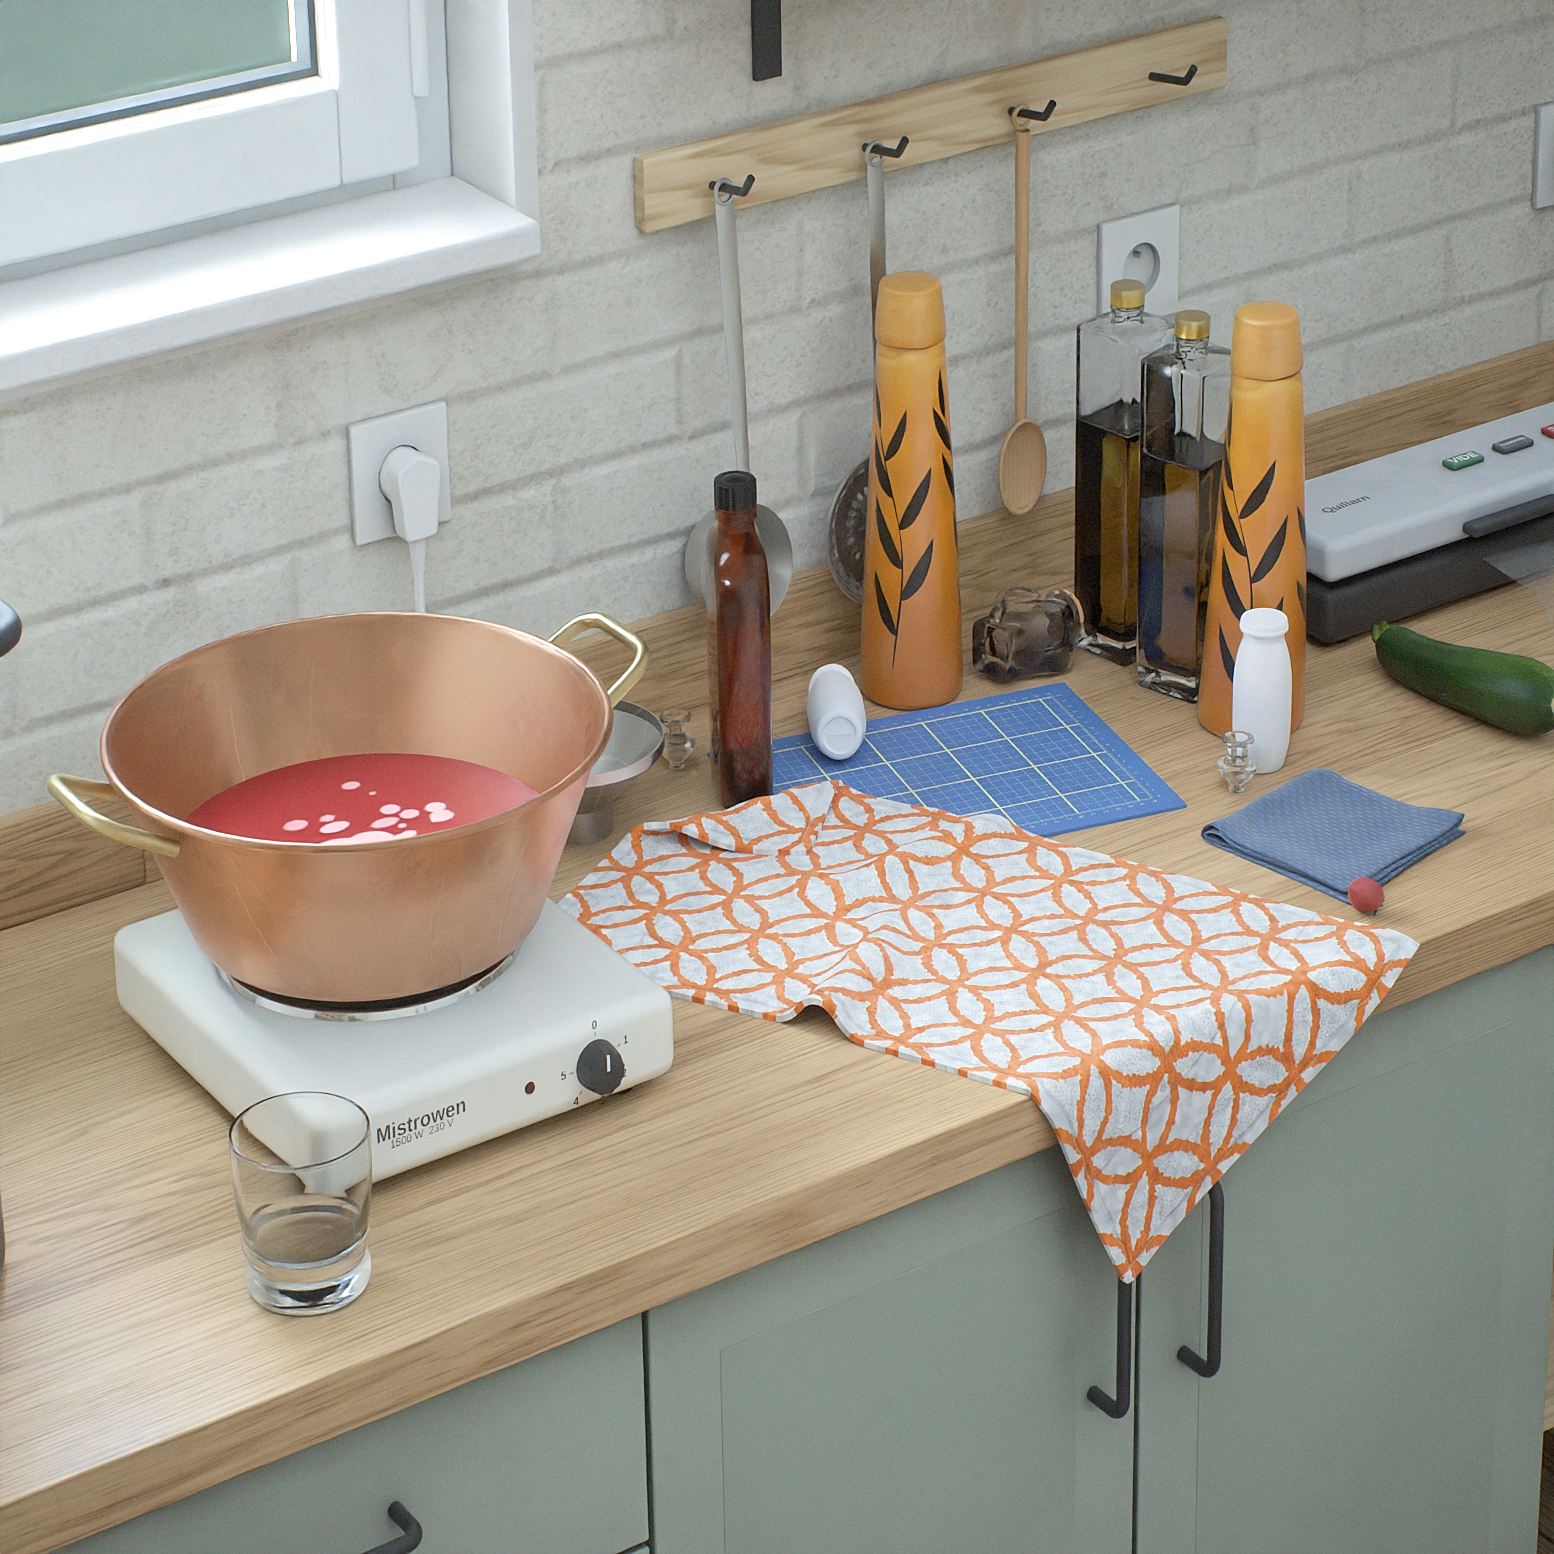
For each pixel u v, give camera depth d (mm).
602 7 3098
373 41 3079
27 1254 2645
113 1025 2894
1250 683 3163
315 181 3085
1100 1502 2969
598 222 3150
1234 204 3502
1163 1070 2837
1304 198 3545
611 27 3107
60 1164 2737
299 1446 2526
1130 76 3377
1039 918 2992
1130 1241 2849
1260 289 3546
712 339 3240
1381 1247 3060
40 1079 2832
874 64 3252
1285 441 3159
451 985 2771
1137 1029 2849
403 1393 2559
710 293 3226
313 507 3080
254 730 2910
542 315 3145
